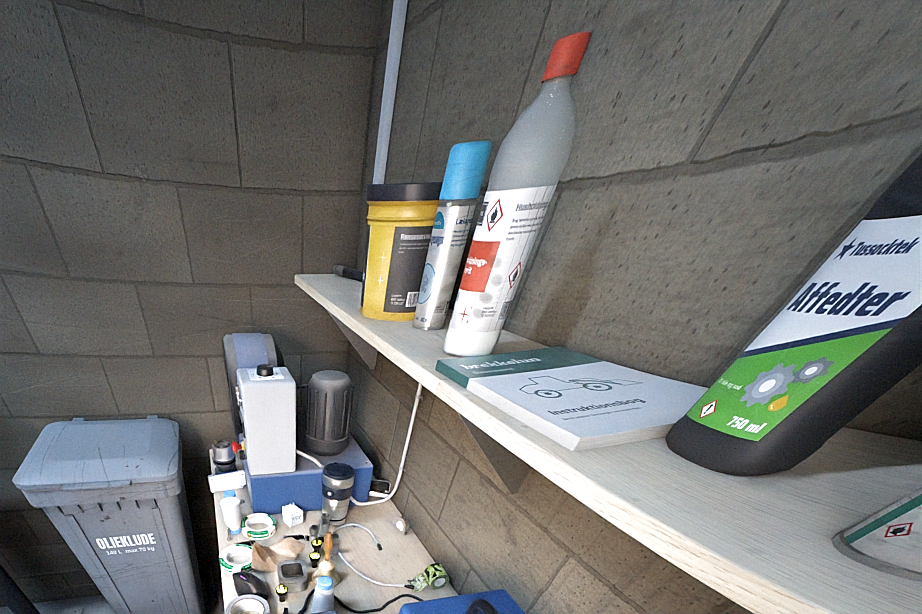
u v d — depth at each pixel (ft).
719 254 1.529
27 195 3.828
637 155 1.765
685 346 1.612
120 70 3.521
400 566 3.571
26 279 4.166
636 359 1.767
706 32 1.604
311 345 5.042
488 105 2.502
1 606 7.104
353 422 5.326
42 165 3.738
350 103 3.843
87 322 4.458
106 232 4.033
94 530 4.262
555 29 2.115
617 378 1.610
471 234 2.676
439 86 2.923
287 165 3.976
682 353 1.621
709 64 1.588
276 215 4.172
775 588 0.810
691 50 1.635
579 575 2.140
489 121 2.496
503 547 2.694
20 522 5.996
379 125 3.615
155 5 3.400
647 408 1.376
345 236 4.394
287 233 4.276
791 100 1.416
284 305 4.689
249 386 3.158
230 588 3.325
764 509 0.999
